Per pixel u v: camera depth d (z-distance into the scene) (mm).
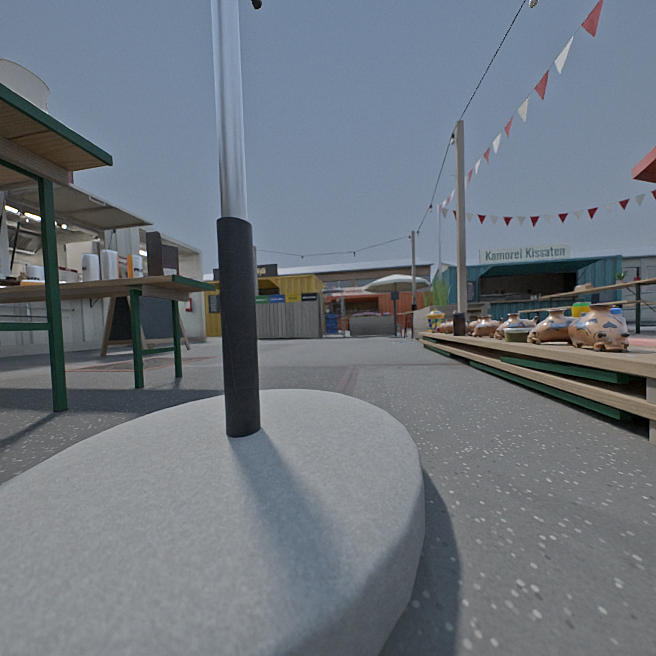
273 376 1120
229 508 202
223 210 333
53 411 696
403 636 169
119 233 4143
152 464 273
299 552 160
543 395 704
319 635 131
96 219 3571
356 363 1434
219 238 330
